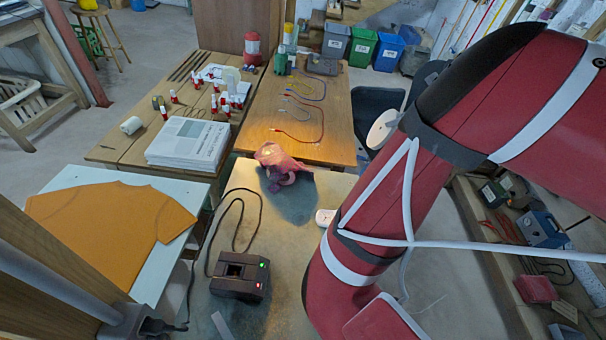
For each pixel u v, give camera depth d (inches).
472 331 60.80
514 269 65.23
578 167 6.67
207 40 75.39
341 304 15.02
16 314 10.09
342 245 13.06
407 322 8.62
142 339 16.54
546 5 89.01
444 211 85.77
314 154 46.23
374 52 158.14
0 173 71.70
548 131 6.64
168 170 43.07
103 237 32.70
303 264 31.82
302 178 41.77
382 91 81.29
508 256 67.71
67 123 88.78
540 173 7.47
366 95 79.66
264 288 27.70
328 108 57.59
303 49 164.04
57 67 82.85
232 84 55.71
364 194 10.72
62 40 80.32
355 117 81.47
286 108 55.16
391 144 10.09
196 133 46.31
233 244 32.31
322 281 15.17
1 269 8.59
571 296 62.30
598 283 62.80
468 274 70.96
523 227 73.27
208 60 71.64
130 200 36.90
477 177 89.78
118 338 14.83
